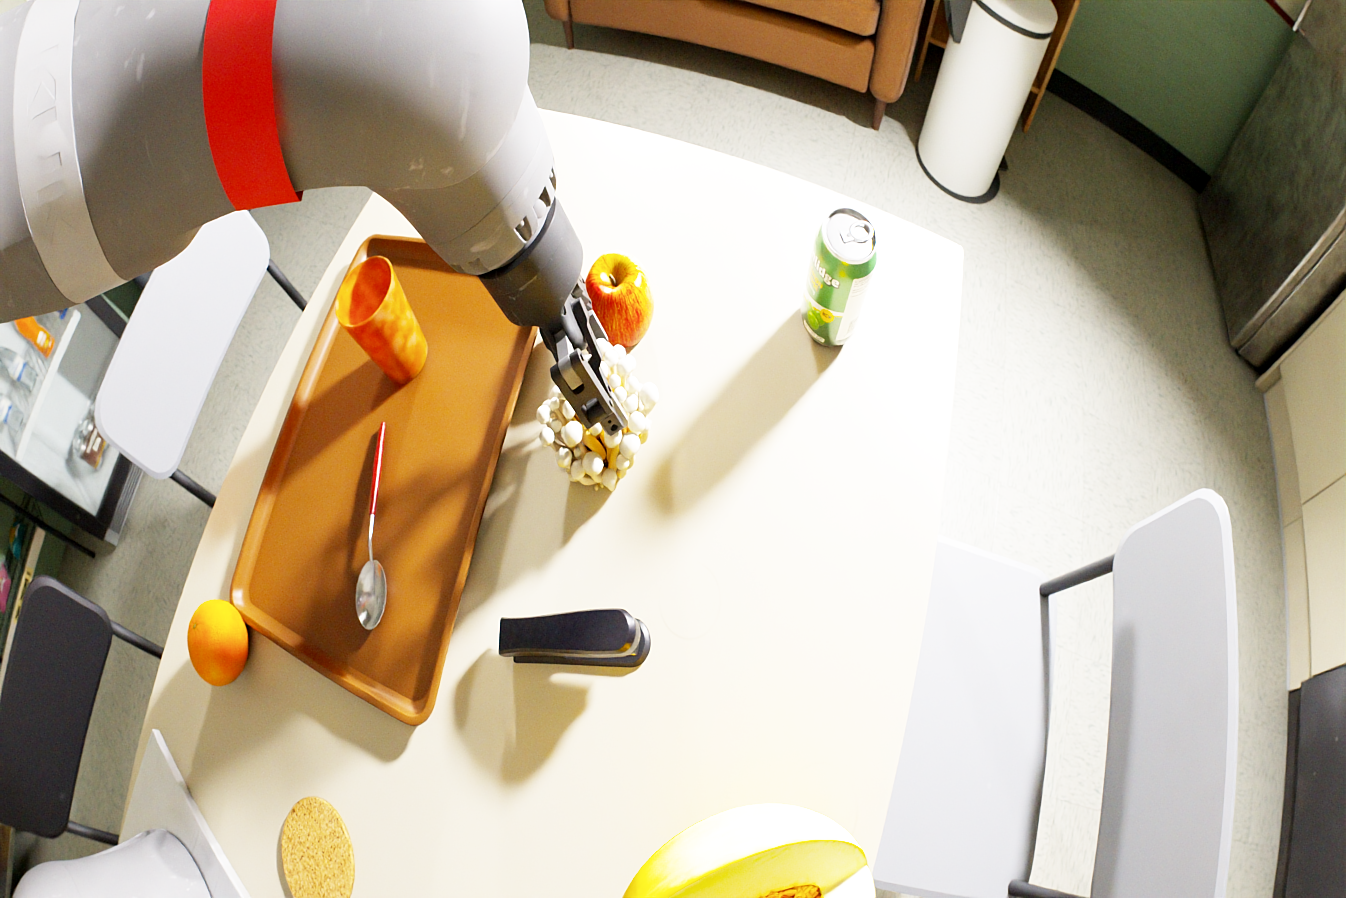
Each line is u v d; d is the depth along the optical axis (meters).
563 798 0.415
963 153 1.498
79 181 0.113
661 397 0.542
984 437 1.327
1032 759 0.655
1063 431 1.326
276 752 0.418
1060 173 1.702
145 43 0.116
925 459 0.512
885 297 0.580
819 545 0.486
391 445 0.529
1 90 0.068
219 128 0.147
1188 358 1.410
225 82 0.139
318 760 0.419
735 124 1.753
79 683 0.492
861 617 0.462
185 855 0.348
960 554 0.770
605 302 0.508
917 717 0.691
